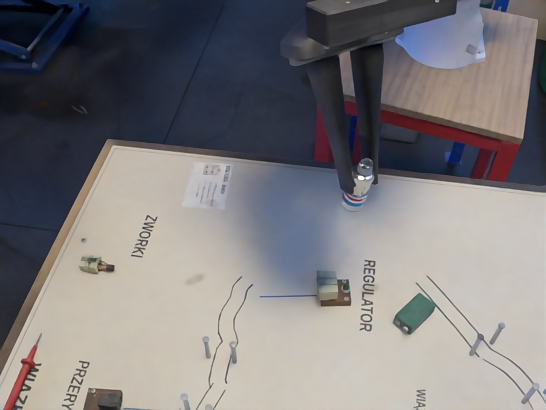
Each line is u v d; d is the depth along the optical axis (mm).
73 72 2368
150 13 2686
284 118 2166
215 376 631
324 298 679
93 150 2047
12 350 648
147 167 850
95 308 688
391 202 805
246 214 789
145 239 759
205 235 765
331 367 638
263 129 2124
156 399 612
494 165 1064
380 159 2019
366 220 783
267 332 668
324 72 484
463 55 1128
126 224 777
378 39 489
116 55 2450
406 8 424
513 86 1102
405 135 2044
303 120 2159
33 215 1840
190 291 705
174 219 783
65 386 620
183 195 813
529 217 787
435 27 1094
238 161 859
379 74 510
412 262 736
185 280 716
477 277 720
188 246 752
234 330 669
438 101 1067
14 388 604
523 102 1069
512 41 1211
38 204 1872
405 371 635
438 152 2045
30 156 2026
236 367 638
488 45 1199
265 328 671
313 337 664
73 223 778
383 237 763
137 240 758
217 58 2431
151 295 701
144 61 2418
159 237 762
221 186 824
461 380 627
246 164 855
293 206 800
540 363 639
